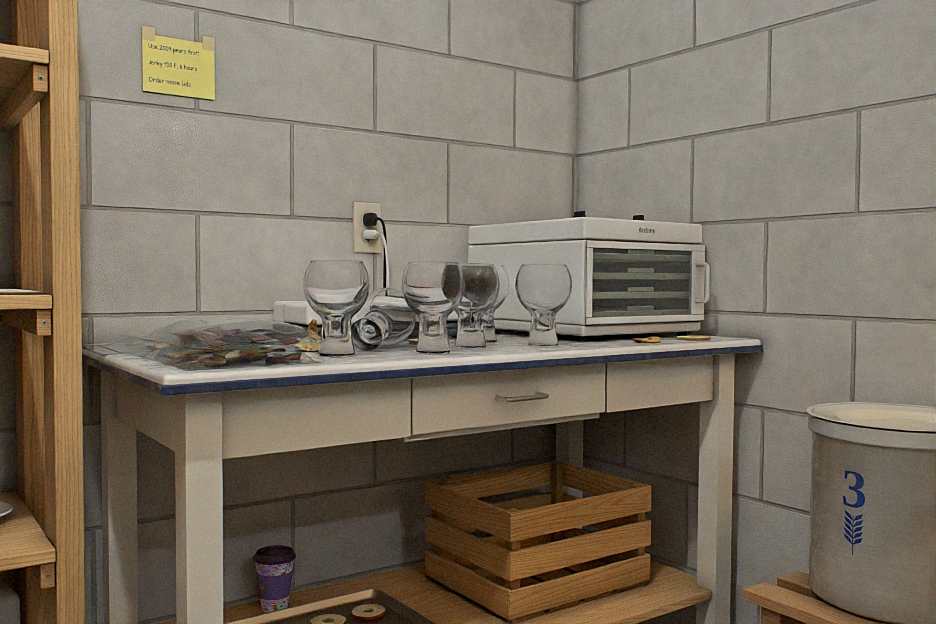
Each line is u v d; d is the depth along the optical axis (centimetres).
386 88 193.6
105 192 159.6
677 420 201.2
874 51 160.2
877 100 159.9
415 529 202.4
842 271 166.3
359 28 189.1
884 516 128.6
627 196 213.2
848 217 165.0
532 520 164.1
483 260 194.4
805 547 174.0
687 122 197.1
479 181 209.7
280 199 179.8
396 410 134.7
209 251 171.4
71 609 121.3
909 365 155.8
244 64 174.2
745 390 185.3
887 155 158.5
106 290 160.3
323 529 188.4
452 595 177.6
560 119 224.3
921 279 153.8
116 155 160.5
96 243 159.0
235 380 113.5
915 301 154.7
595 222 168.6
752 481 184.2
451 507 177.4
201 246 170.4
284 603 168.8
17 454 151.0
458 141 205.7
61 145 118.4
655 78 204.9
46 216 121.4
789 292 176.0
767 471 181.1
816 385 171.3
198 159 169.4
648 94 206.8
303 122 182.2
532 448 222.7
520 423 152.1
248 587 178.7
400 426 135.2
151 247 164.8
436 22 200.8
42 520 146.8
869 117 161.2
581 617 166.4
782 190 176.9
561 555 168.8
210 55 169.7
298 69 181.1
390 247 195.7
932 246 152.1
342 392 129.0
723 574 181.7
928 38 152.0
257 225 177.0
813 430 139.5
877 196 160.2
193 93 168.1
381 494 196.7
